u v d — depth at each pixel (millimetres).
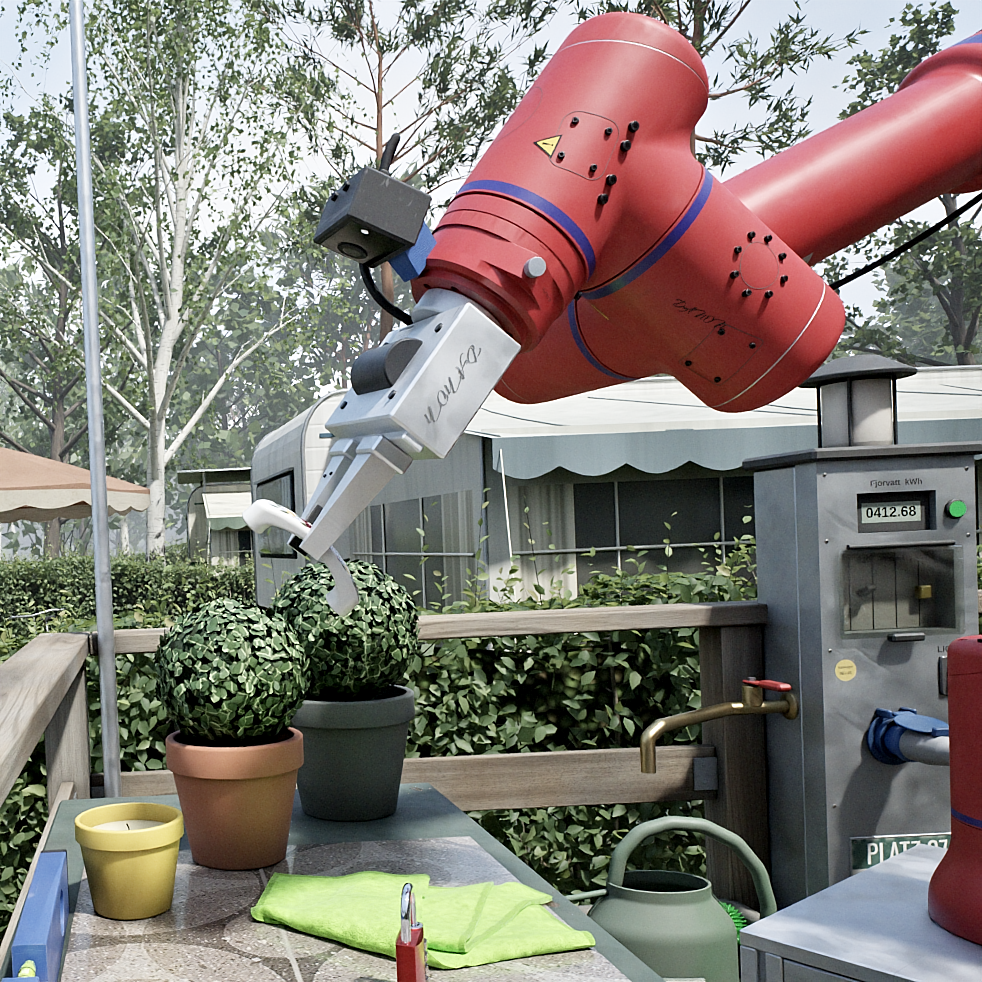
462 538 4742
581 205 589
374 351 627
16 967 629
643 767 1467
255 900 828
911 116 830
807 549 1533
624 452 4272
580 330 709
